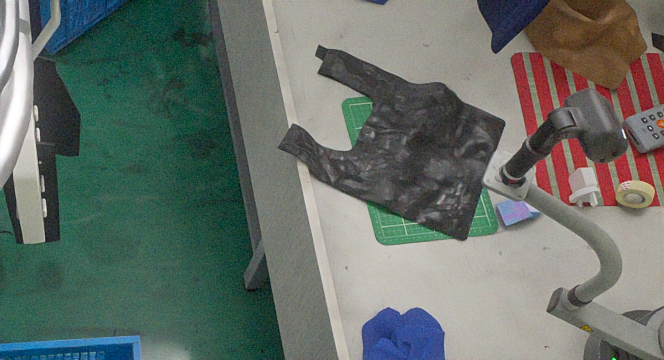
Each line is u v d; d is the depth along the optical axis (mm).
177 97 2403
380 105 1547
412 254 1448
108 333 2149
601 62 1574
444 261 1444
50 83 1264
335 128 1538
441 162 1499
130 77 2428
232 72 1919
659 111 1518
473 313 1410
